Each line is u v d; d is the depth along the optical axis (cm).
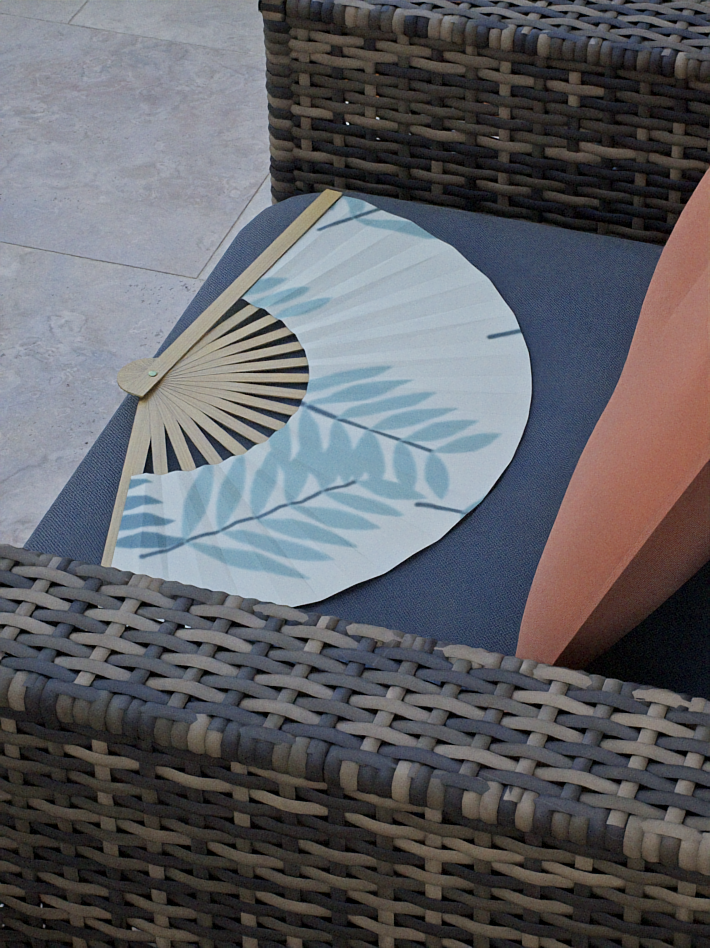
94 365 236.6
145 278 247.2
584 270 169.9
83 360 237.2
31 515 220.2
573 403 158.4
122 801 125.9
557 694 122.7
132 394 159.2
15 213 256.2
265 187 259.2
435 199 180.7
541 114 173.9
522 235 173.5
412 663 124.6
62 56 279.8
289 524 149.5
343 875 123.8
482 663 124.5
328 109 179.3
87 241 252.2
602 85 171.0
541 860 118.5
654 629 142.7
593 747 119.9
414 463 153.8
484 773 118.9
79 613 127.6
